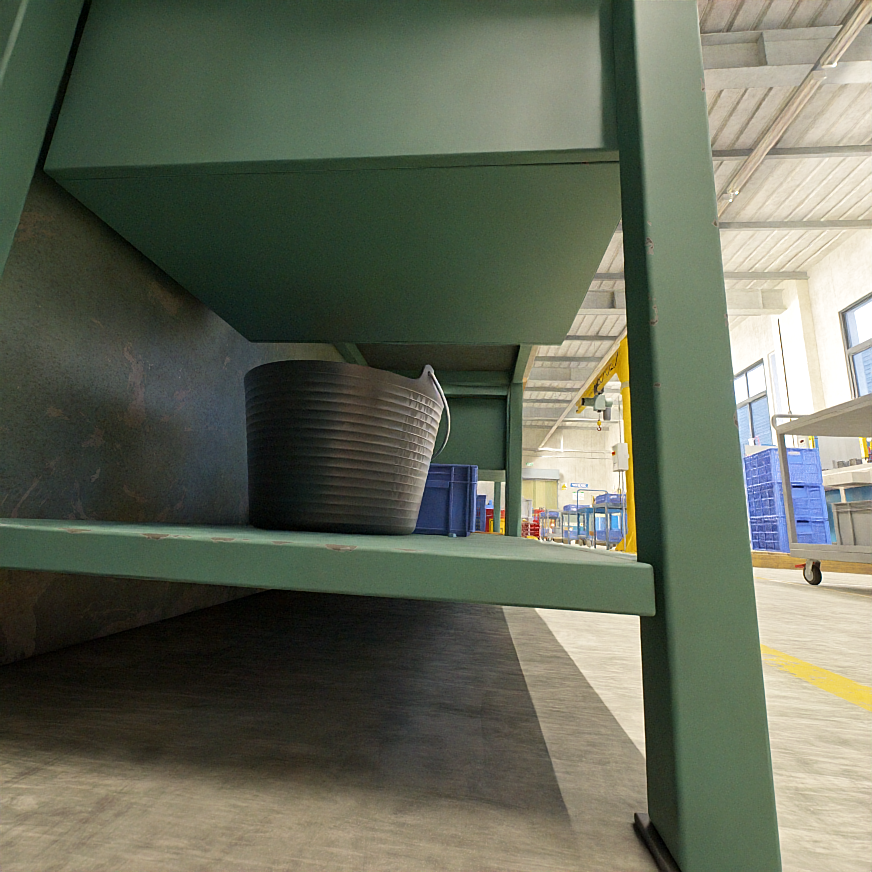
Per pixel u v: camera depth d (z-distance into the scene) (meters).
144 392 0.673
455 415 1.945
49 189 0.518
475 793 0.298
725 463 0.267
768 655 0.721
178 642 0.609
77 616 0.572
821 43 4.087
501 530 3.288
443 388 1.929
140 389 0.665
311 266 0.583
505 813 0.278
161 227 0.521
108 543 0.298
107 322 0.603
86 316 0.571
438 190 0.440
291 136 0.420
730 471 0.265
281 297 0.669
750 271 7.940
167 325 0.718
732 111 5.033
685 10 0.344
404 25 0.437
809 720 0.457
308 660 0.562
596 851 0.249
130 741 0.340
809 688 0.562
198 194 0.464
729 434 0.270
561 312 0.667
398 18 0.440
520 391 1.722
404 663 0.572
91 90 0.460
